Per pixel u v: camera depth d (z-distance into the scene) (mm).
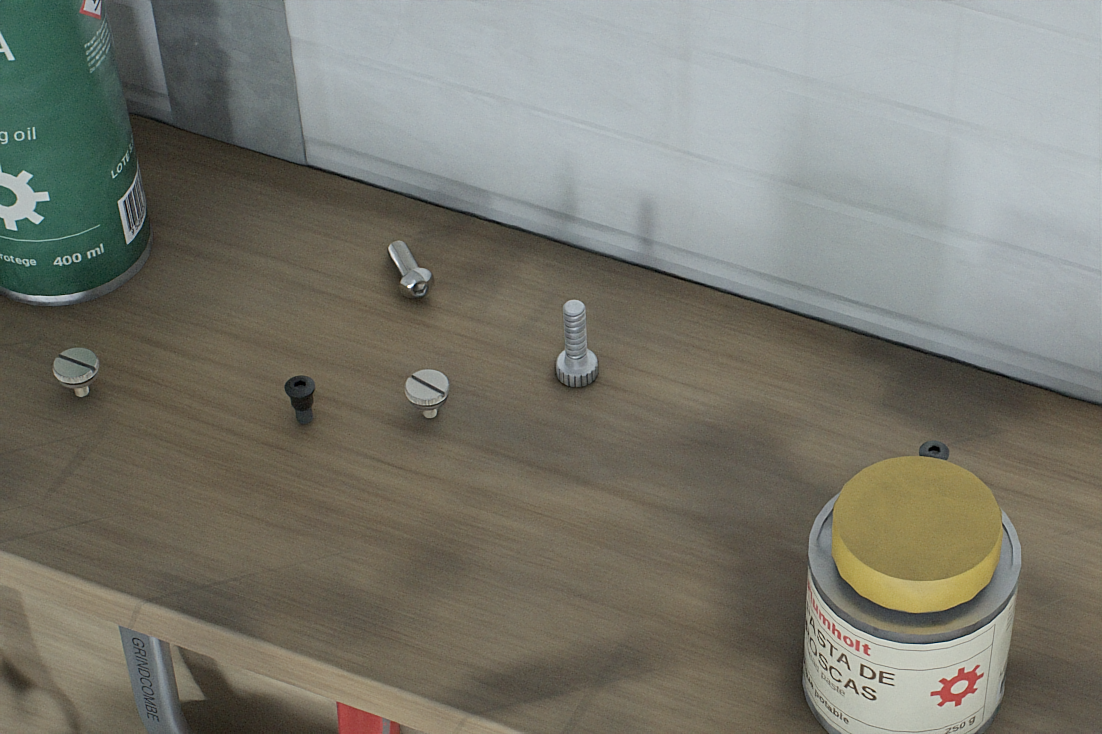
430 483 914
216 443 922
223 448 920
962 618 801
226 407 934
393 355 957
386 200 1017
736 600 884
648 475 922
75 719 1344
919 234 935
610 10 916
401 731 1235
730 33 903
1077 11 842
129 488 905
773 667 864
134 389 938
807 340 974
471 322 971
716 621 877
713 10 899
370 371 951
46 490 902
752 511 912
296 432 928
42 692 1337
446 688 851
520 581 884
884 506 808
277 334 962
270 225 1003
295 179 1023
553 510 908
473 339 965
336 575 882
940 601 794
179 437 923
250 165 1027
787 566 895
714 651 868
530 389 949
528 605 877
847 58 891
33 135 909
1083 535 912
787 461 930
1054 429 948
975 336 960
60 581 879
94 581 875
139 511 898
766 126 927
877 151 915
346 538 894
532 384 950
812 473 926
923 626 798
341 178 1025
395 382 947
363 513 902
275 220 1005
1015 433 946
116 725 1332
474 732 849
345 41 975
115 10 1010
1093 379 954
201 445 921
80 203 938
